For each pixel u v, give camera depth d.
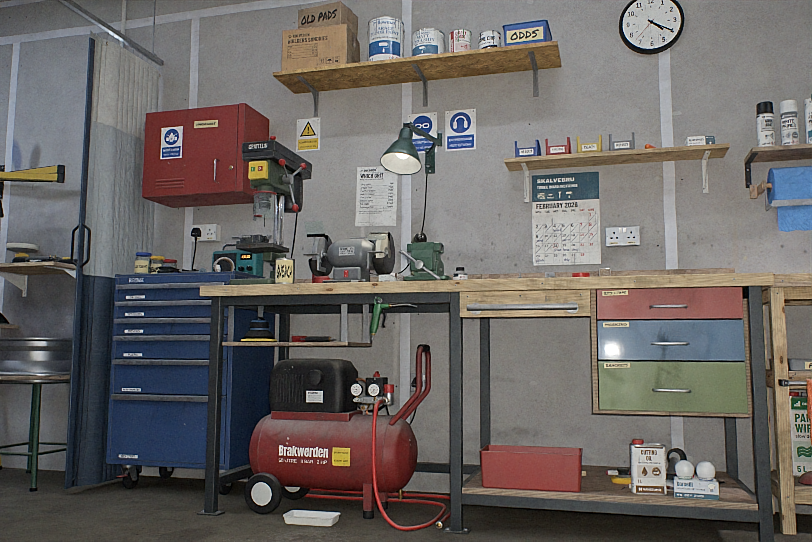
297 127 3.680
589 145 3.101
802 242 2.991
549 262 3.260
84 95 4.070
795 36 3.084
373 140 3.562
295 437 2.847
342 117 3.621
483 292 2.595
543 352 3.229
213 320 2.899
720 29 3.170
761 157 2.991
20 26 4.250
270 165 3.044
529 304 2.475
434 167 3.457
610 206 3.218
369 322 3.467
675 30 3.197
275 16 3.788
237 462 3.195
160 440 3.224
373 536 2.495
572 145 3.293
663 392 2.401
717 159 3.116
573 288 2.490
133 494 3.212
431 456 3.316
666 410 2.393
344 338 2.783
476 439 3.269
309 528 2.604
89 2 4.130
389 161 2.878
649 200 3.175
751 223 3.052
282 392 2.913
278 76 3.471
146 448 3.239
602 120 3.268
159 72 3.925
